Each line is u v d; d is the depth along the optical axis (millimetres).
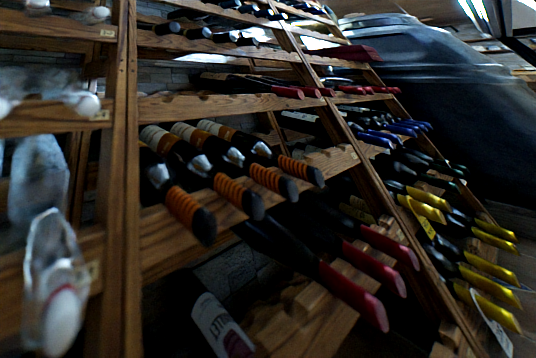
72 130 238
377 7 3541
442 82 821
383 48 999
